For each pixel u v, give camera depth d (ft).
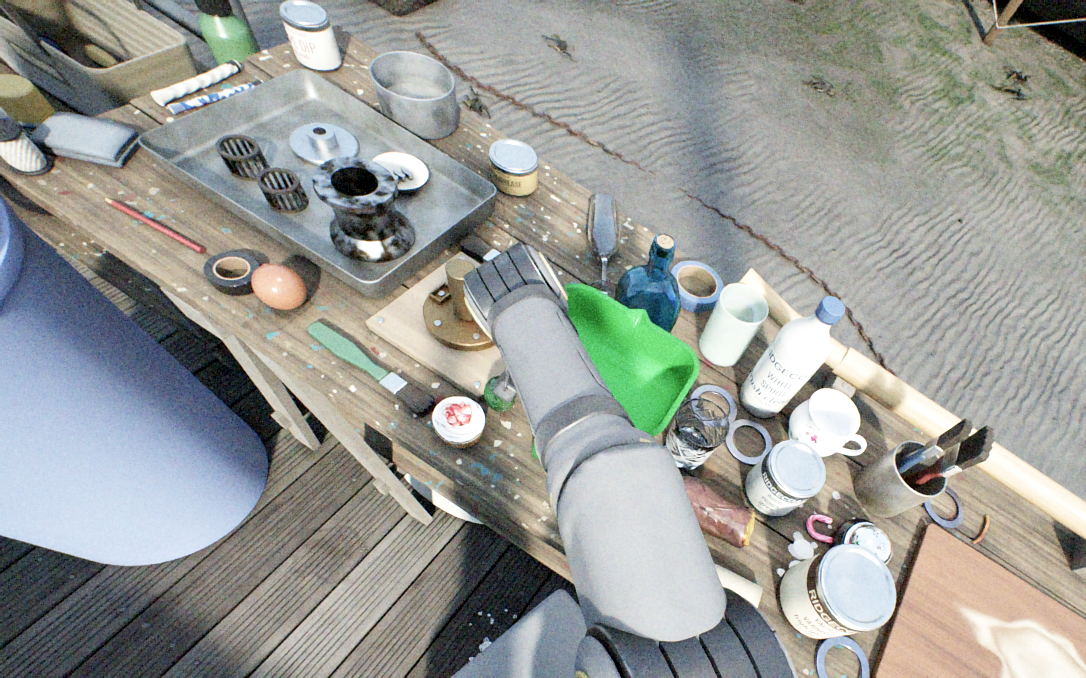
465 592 4.329
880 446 2.823
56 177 2.180
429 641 4.102
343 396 2.117
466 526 4.563
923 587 2.449
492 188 2.673
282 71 2.791
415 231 2.561
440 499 4.537
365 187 2.345
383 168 2.292
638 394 1.813
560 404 0.824
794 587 2.107
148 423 2.990
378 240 2.372
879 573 2.008
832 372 2.744
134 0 3.121
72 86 3.114
